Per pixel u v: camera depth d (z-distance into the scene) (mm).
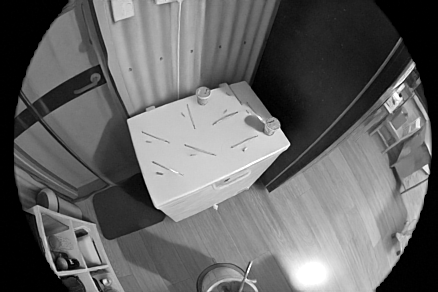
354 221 1592
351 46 500
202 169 792
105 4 401
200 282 1023
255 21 804
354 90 578
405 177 1812
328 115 759
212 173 790
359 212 1645
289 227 1523
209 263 1315
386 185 1859
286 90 959
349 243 1472
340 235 1512
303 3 581
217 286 965
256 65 1144
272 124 854
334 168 1859
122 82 752
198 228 1441
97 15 416
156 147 808
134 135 819
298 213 1591
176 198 727
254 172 1090
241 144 869
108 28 492
